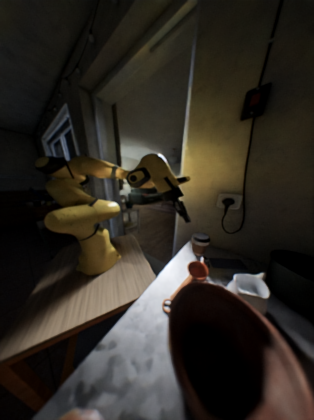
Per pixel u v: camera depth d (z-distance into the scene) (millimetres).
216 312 191
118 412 131
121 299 351
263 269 351
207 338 190
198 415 86
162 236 1863
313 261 269
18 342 255
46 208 1227
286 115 307
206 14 350
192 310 194
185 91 1153
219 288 188
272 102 316
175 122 1751
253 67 320
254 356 143
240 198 402
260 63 311
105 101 1055
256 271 343
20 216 2136
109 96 992
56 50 806
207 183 478
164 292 273
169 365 165
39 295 360
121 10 512
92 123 1019
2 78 1034
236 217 445
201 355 171
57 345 613
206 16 351
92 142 1053
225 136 400
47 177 2609
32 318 300
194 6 451
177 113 1522
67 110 1101
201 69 392
